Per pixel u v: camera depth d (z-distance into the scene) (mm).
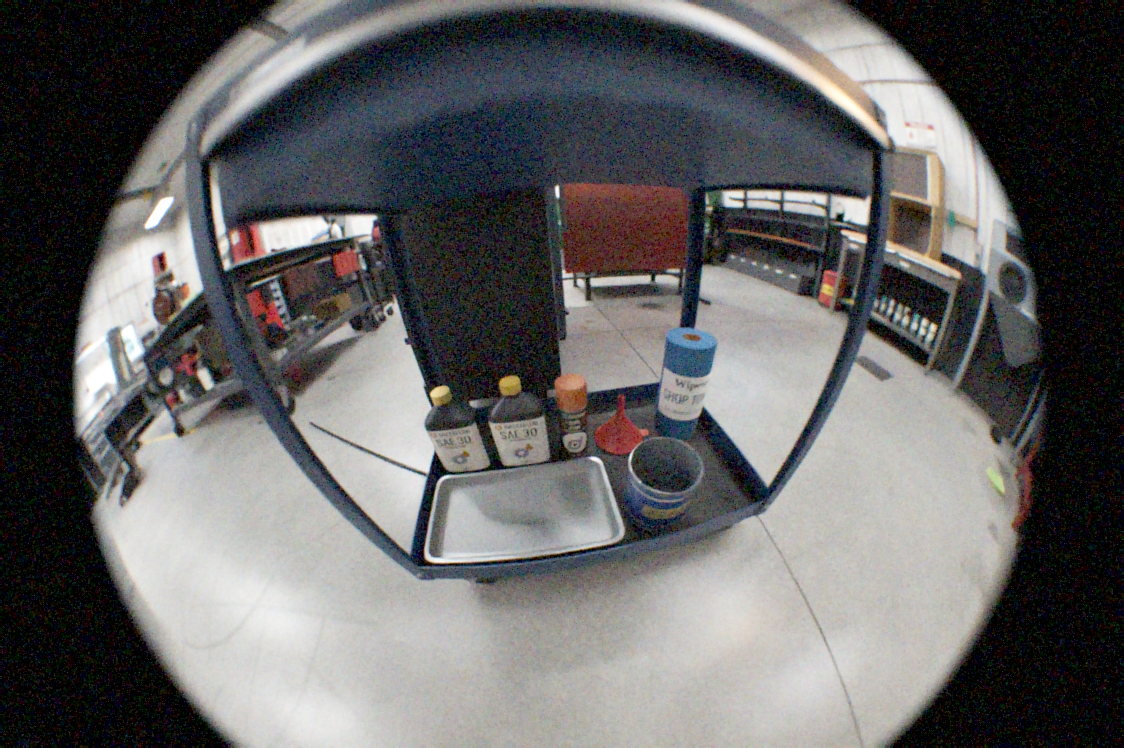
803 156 114
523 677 338
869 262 182
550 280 678
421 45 59
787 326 1626
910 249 851
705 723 207
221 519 505
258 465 791
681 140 167
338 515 641
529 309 713
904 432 628
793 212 2355
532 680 333
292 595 390
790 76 66
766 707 189
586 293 2158
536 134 164
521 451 584
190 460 743
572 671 347
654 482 554
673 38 67
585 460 593
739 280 2935
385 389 1262
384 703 241
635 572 515
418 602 460
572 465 593
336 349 1940
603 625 424
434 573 387
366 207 297
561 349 1454
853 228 1483
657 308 1951
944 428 529
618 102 102
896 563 286
